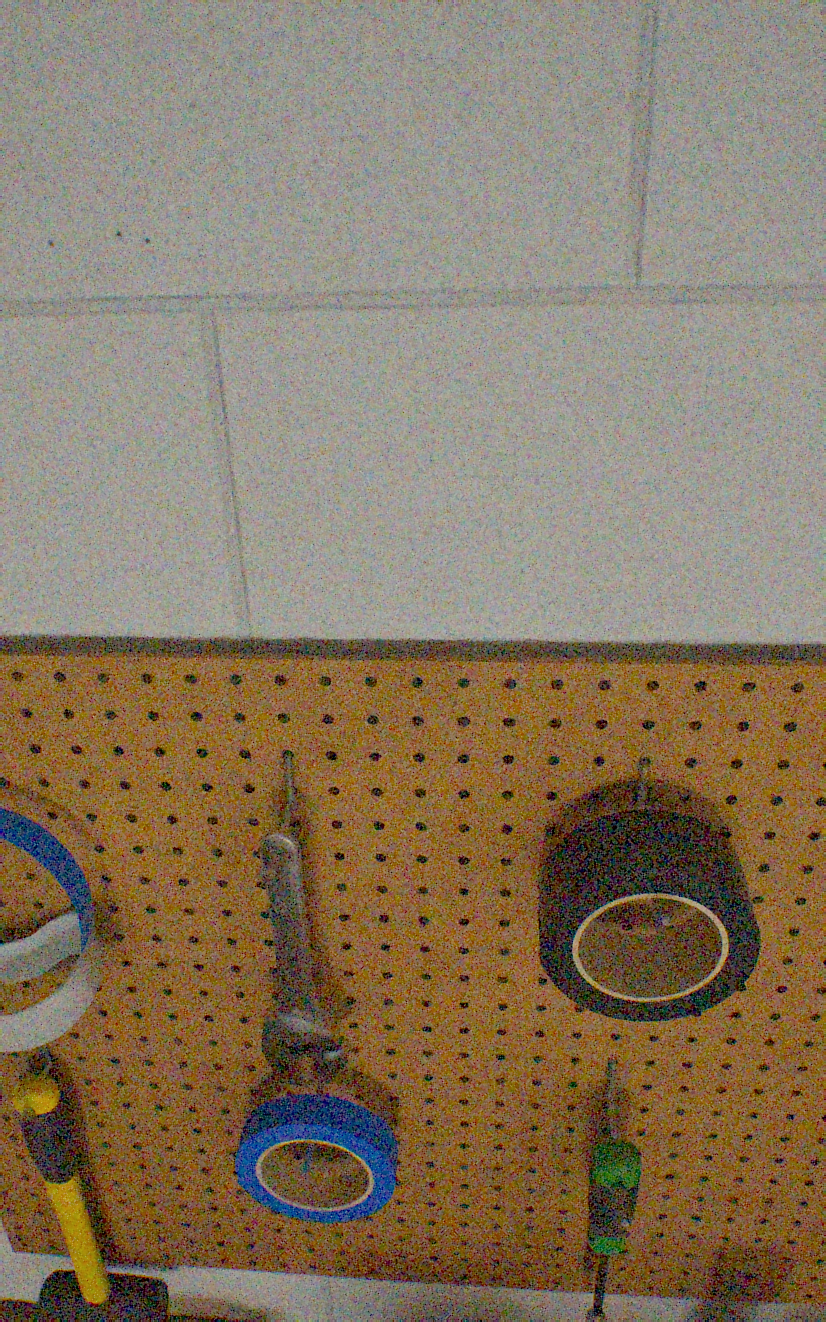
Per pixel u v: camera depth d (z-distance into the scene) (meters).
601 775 0.608
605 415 0.529
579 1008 0.710
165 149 0.485
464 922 0.679
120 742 0.627
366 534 0.573
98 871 0.681
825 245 0.480
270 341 0.525
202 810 0.648
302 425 0.546
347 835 0.647
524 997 0.704
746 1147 0.763
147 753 0.630
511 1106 0.762
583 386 0.523
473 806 0.628
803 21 0.437
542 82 0.458
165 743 0.625
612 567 0.570
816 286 0.489
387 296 0.509
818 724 0.579
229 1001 0.732
